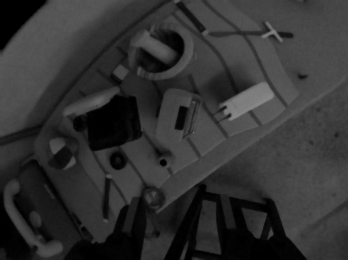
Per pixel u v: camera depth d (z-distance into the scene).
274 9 0.342
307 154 1.297
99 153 0.463
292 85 0.398
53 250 0.462
